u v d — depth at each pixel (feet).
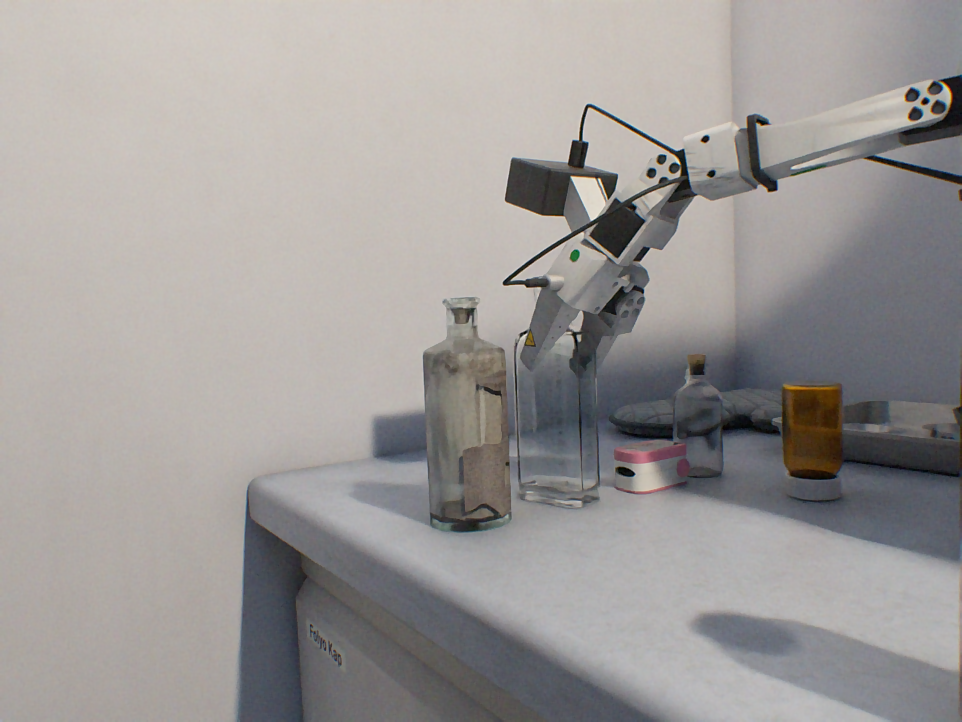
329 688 1.988
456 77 2.507
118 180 1.890
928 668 0.854
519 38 2.667
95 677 1.895
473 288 2.579
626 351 3.064
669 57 3.168
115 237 1.890
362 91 2.297
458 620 1.164
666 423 2.452
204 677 2.062
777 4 3.216
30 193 1.775
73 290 1.836
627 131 3.025
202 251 2.021
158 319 1.958
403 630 1.641
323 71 2.217
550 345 1.576
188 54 1.982
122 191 1.896
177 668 2.017
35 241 1.784
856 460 1.978
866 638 0.937
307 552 1.728
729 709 0.783
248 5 2.075
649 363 3.154
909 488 1.683
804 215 3.183
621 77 2.993
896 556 1.235
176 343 1.988
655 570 1.215
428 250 2.462
